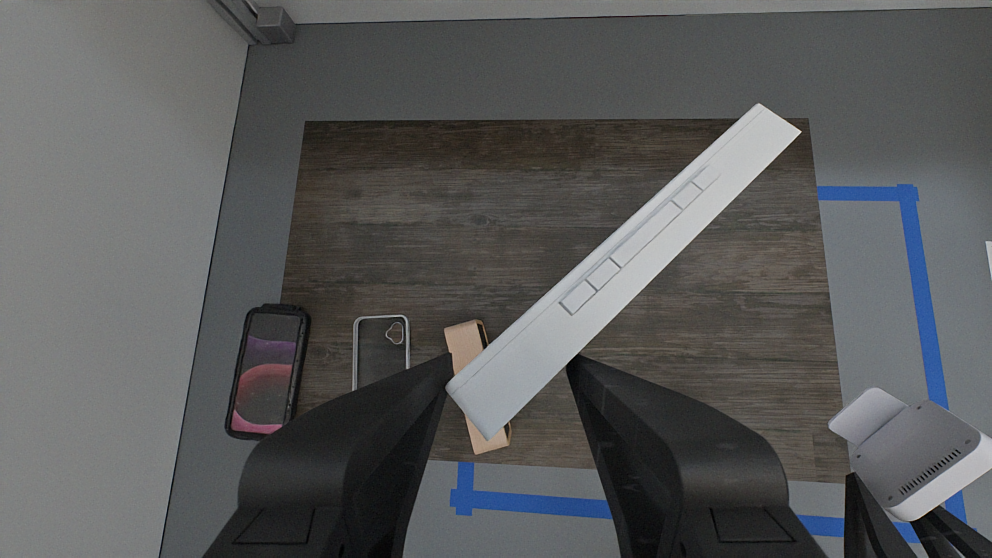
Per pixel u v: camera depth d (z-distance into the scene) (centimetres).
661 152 52.4
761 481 6.3
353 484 6.8
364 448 7.1
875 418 30.8
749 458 6.5
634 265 13.5
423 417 11.6
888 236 48.7
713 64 54.6
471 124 55.0
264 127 57.4
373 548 8.8
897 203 49.4
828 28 54.5
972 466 22.6
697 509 6.3
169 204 47.6
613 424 9.5
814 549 5.7
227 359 51.3
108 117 40.6
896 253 48.3
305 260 52.9
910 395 45.2
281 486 6.4
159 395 46.9
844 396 45.7
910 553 22.6
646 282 13.3
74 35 37.4
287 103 57.9
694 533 5.9
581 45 56.5
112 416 41.6
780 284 48.2
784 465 44.5
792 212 49.8
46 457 35.9
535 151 53.6
